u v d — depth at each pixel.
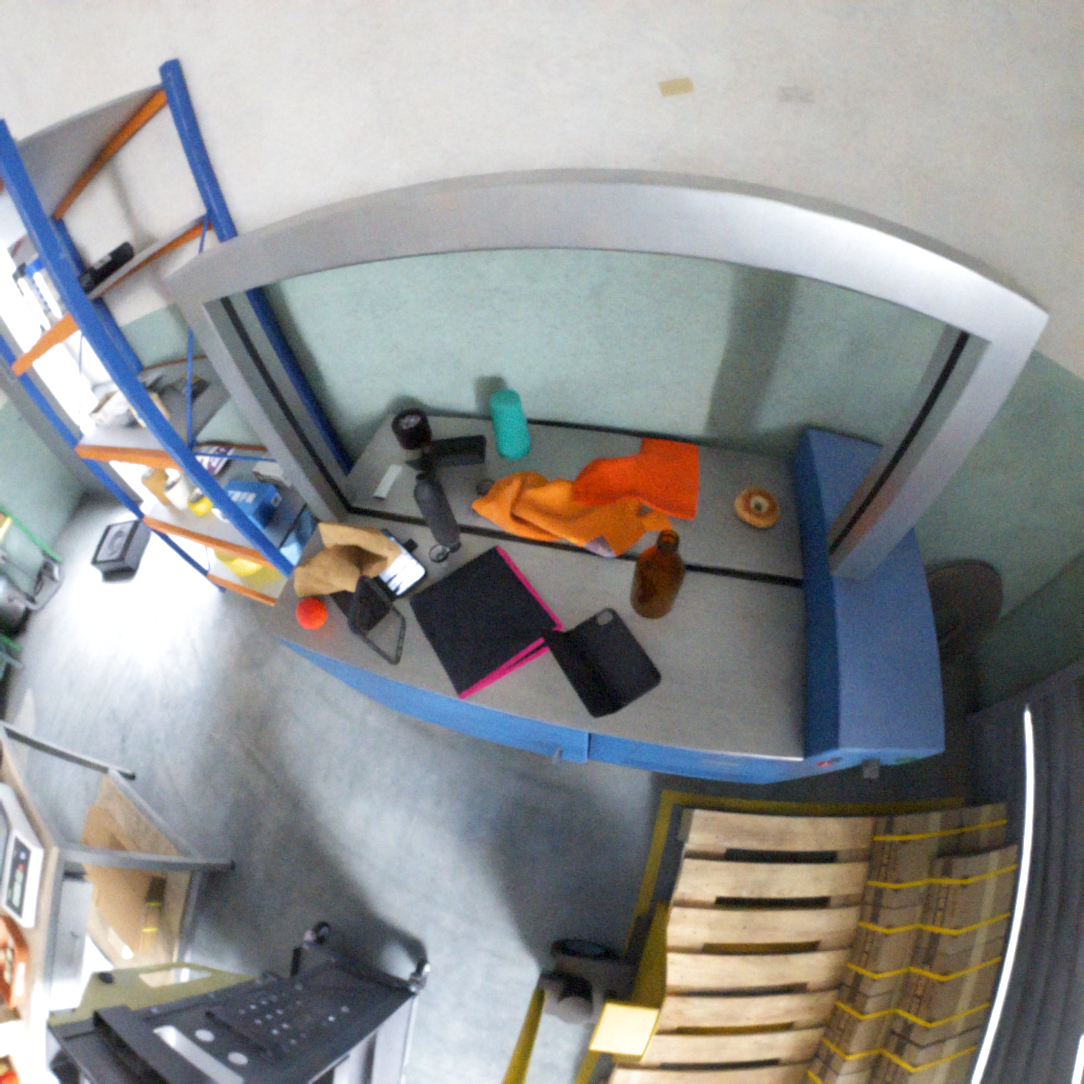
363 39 0.326
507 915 0.957
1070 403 0.412
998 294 0.184
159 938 0.642
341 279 0.750
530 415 0.969
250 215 0.621
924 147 0.274
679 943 0.777
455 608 0.689
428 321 0.809
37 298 0.493
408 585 0.719
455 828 1.125
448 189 0.279
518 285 0.703
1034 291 0.326
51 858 0.344
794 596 0.651
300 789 1.197
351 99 0.423
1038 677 0.758
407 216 0.300
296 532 1.343
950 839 0.636
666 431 0.903
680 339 0.714
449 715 0.855
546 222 0.288
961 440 0.309
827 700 0.487
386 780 1.220
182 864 0.781
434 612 0.688
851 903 0.731
